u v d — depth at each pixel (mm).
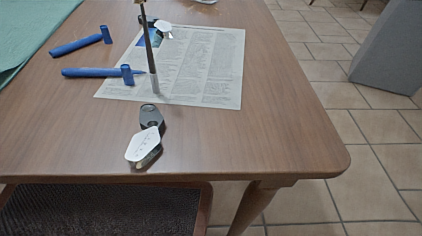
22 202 534
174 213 531
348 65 1782
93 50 495
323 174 319
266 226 953
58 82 420
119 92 407
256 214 578
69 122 357
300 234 934
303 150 337
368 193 1066
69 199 542
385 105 1486
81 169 304
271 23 615
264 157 326
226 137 348
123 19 599
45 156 315
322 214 993
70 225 499
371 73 1522
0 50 472
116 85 419
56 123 355
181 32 562
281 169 314
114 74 426
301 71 471
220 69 465
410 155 1221
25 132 341
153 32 556
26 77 427
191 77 444
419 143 1283
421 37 1274
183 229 511
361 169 1153
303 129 365
